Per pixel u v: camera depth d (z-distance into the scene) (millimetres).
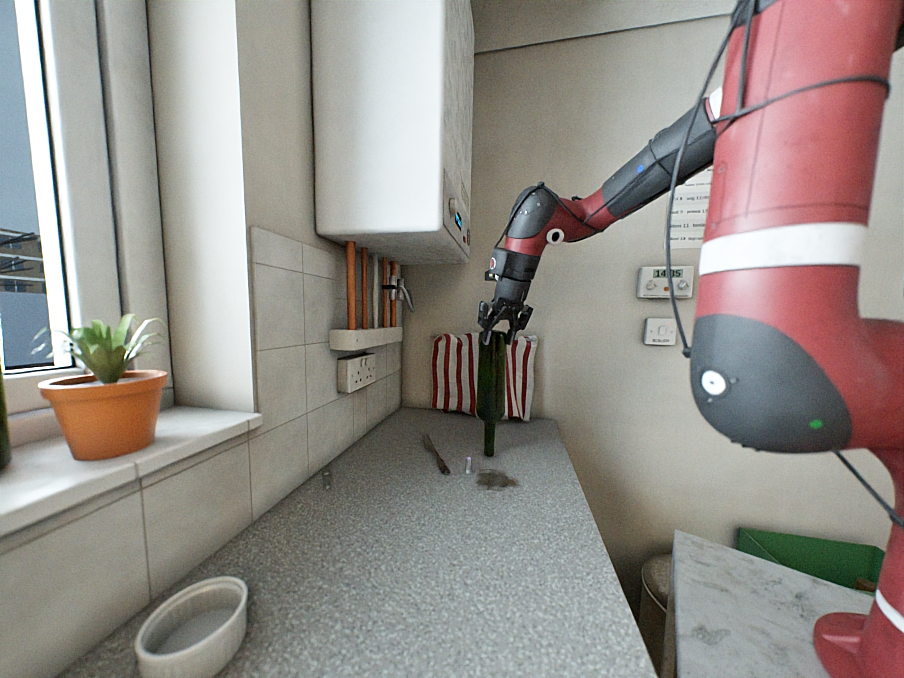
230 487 478
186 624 343
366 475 684
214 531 454
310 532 502
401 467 723
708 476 1018
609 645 337
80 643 314
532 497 612
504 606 380
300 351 624
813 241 241
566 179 1023
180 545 407
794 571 457
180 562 408
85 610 317
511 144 1049
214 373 534
